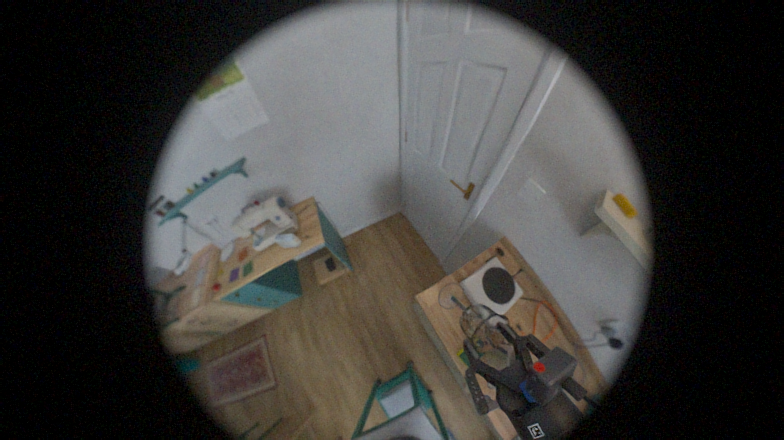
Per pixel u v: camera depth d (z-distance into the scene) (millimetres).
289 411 808
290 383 949
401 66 576
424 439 364
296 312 1311
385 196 1587
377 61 539
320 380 993
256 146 594
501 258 622
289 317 1280
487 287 489
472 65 337
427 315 518
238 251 853
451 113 560
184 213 521
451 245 1157
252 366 974
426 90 584
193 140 349
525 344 149
